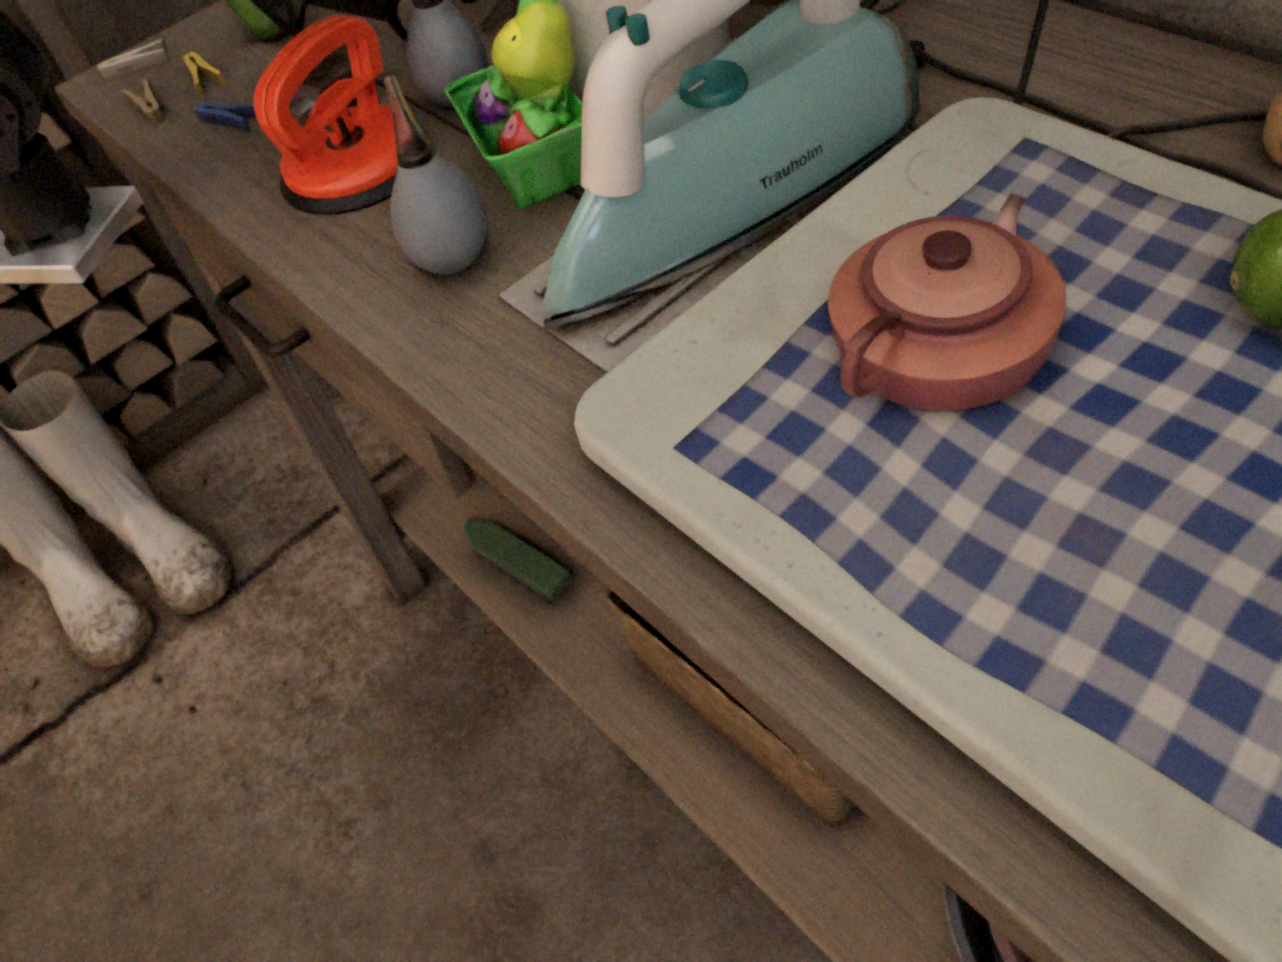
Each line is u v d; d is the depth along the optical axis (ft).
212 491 5.779
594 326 2.099
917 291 1.646
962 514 1.560
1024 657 1.399
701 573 1.700
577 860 4.150
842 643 1.477
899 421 1.692
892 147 2.263
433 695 4.732
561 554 4.448
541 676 4.705
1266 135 2.044
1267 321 1.636
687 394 1.810
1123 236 1.877
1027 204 1.973
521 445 1.944
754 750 3.592
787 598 1.534
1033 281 1.695
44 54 5.396
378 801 4.449
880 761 1.455
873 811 1.469
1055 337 1.654
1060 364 1.713
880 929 3.311
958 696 1.383
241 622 5.173
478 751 4.520
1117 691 1.349
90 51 5.777
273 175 2.680
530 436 1.955
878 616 1.477
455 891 4.152
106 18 5.754
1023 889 1.320
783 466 1.671
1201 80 2.303
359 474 4.489
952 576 1.495
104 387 5.527
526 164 2.309
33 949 4.284
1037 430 1.636
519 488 1.884
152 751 4.789
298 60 2.365
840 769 1.470
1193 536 1.474
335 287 2.341
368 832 4.370
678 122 2.025
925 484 1.606
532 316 2.149
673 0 1.885
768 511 1.624
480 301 2.228
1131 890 1.299
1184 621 1.396
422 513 4.719
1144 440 1.591
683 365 1.856
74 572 5.140
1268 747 1.274
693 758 3.774
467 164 2.567
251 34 3.214
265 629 5.122
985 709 1.366
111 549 5.627
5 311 5.034
